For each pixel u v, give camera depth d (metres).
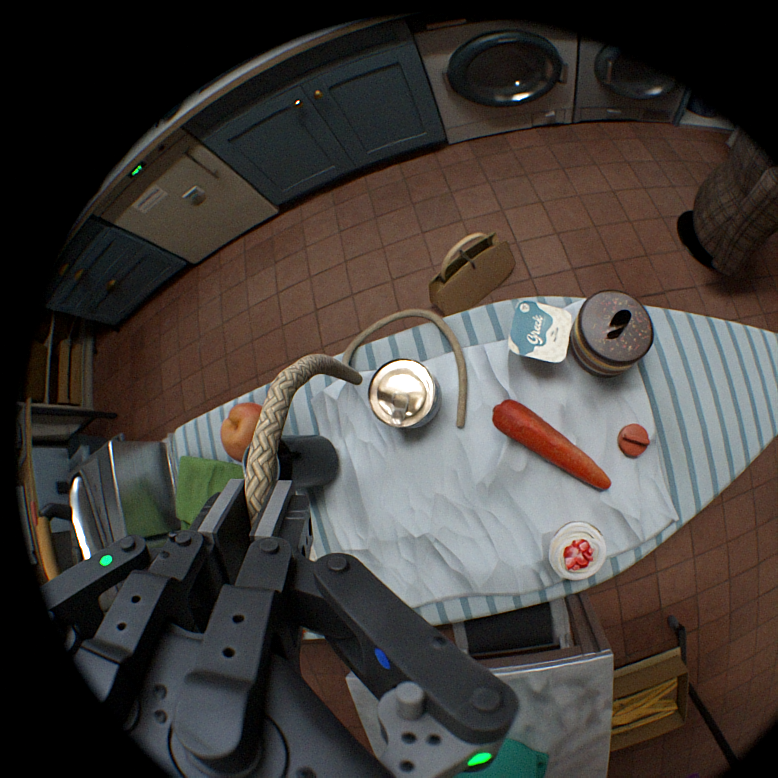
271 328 1.520
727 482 0.421
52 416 1.481
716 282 1.214
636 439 0.420
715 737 0.694
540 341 0.411
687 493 0.431
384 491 0.494
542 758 0.451
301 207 1.510
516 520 0.467
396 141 1.254
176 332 1.631
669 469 0.436
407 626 0.074
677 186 1.227
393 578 0.492
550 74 0.917
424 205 1.412
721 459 0.423
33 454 0.820
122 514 0.437
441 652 0.068
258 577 0.081
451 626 1.393
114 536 0.439
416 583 0.487
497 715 0.054
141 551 0.078
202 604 0.089
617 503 0.447
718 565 1.217
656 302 1.267
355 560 0.092
